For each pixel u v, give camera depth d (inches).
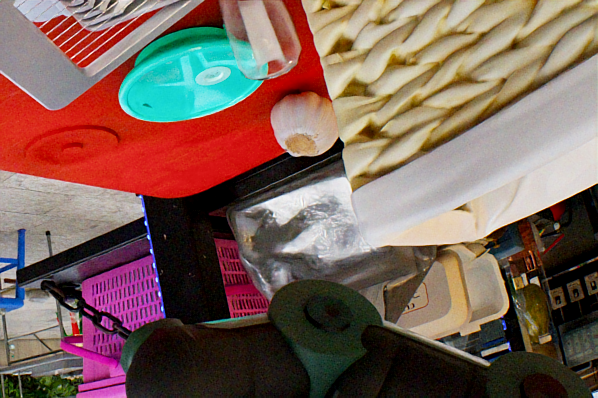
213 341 2.32
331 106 17.12
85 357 36.27
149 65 14.04
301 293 2.54
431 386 2.03
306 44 15.85
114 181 22.60
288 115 17.34
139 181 22.95
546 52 8.22
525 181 12.11
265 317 2.48
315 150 17.32
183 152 21.10
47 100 11.82
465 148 8.92
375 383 2.13
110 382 35.06
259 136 20.82
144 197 31.06
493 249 47.83
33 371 146.62
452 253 32.49
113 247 34.55
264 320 2.44
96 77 11.95
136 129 19.01
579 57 7.70
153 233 30.15
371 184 10.27
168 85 14.98
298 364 2.27
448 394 1.98
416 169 9.61
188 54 13.78
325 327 2.33
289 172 27.89
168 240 29.39
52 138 18.60
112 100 17.20
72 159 20.33
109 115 17.97
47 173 21.14
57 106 12.10
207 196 31.14
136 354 2.44
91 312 38.37
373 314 2.40
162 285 29.05
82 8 11.31
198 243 28.49
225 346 2.30
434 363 2.09
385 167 10.28
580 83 7.45
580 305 80.87
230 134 20.31
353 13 11.45
